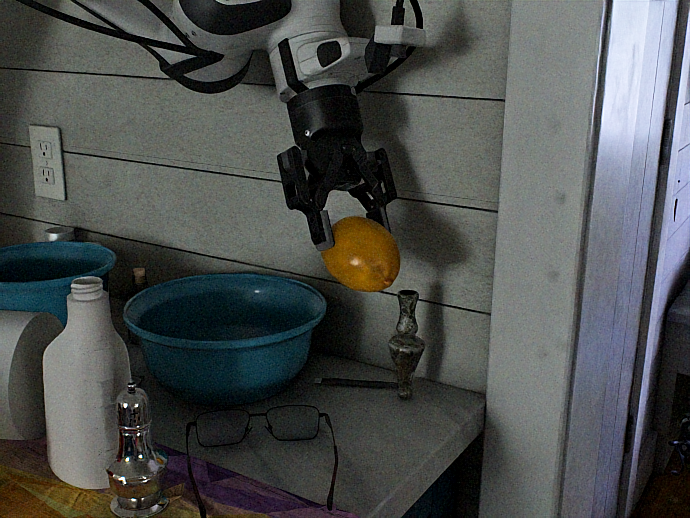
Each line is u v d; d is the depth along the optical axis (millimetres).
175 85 1089
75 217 1264
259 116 1026
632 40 857
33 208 1314
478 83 860
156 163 1142
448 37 866
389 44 785
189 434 846
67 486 749
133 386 684
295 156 795
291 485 756
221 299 1057
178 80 915
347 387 958
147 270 1205
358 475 774
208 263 1135
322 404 915
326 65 798
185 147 1106
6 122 1298
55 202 1281
